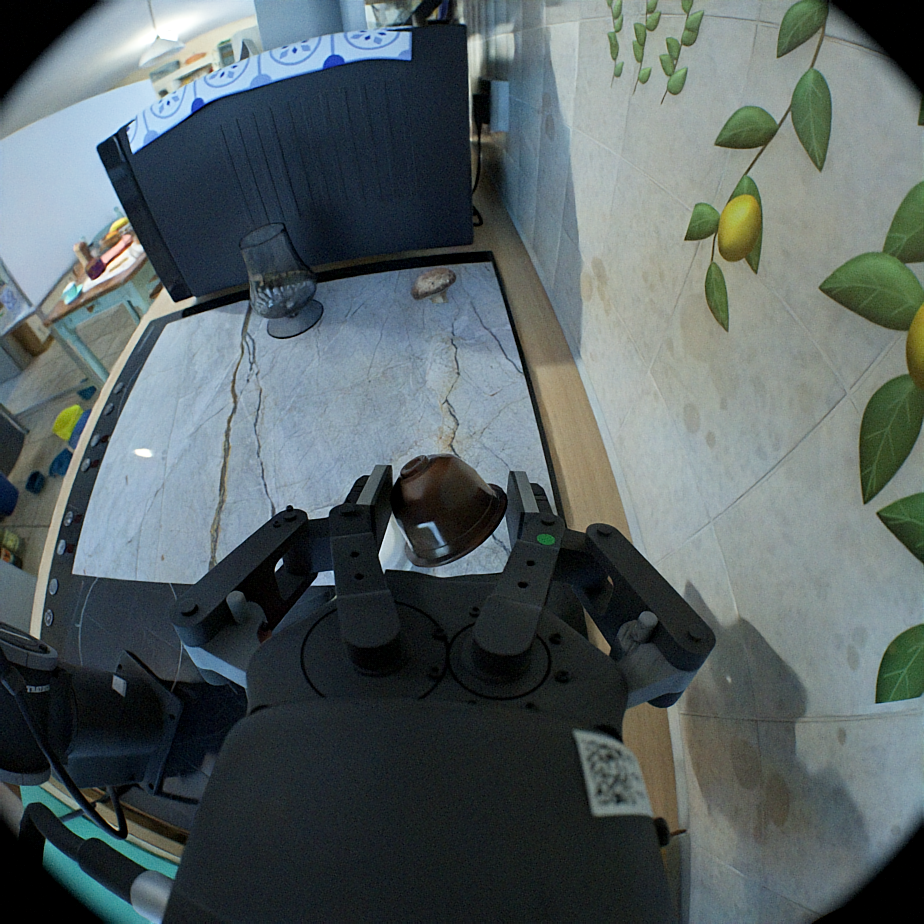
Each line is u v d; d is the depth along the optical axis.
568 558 0.119
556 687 0.066
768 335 0.111
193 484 0.278
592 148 0.213
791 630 0.103
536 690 0.066
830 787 0.057
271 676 0.063
